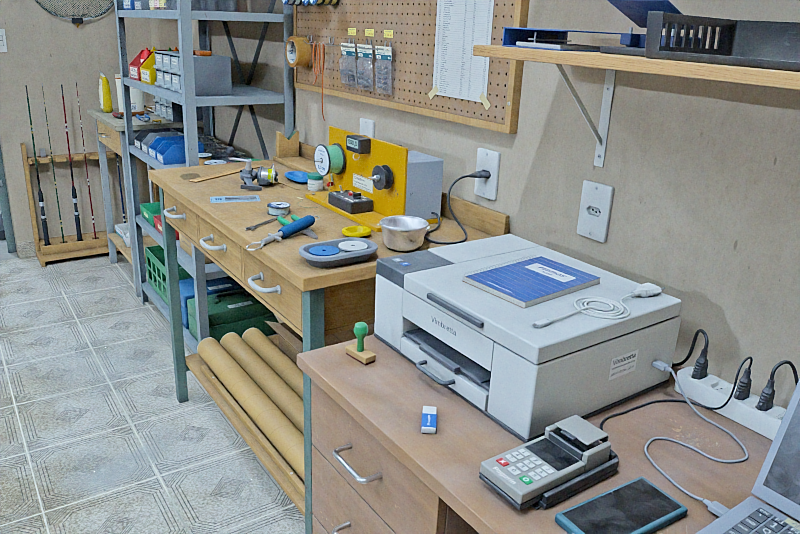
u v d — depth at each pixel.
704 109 1.160
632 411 1.108
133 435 2.242
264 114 2.697
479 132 1.654
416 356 1.214
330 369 1.203
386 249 1.507
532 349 0.959
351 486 1.206
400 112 1.917
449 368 1.118
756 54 1.056
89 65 3.707
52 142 3.719
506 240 1.419
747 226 1.130
